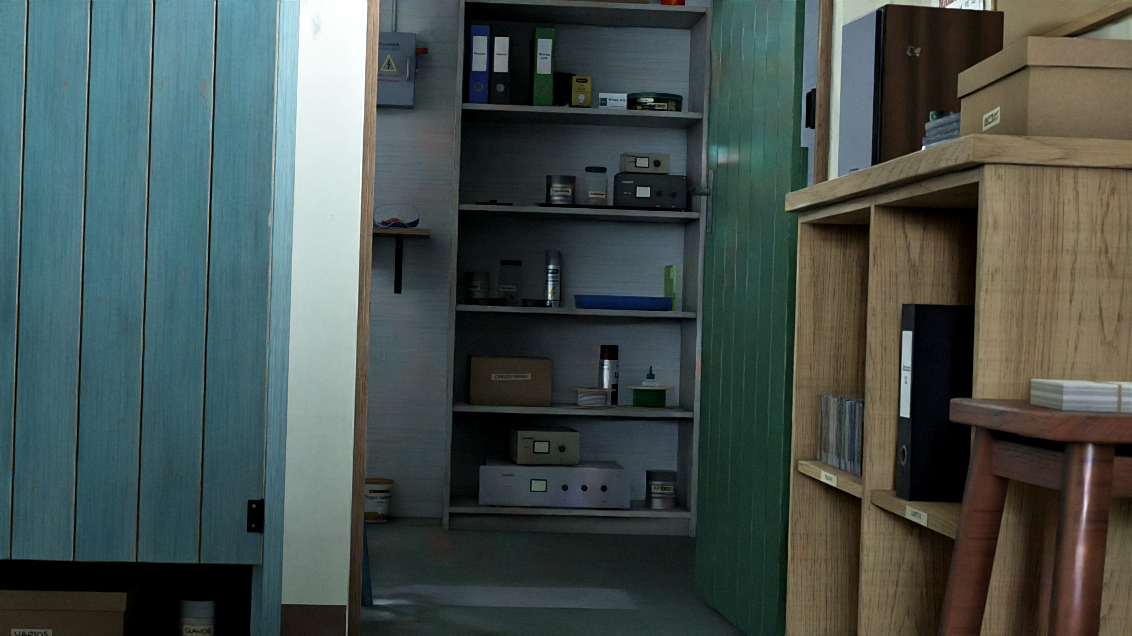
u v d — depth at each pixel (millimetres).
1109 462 1544
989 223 1902
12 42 2813
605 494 5575
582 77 5661
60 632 2950
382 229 5566
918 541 2377
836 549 2847
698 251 5590
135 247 2828
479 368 5602
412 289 5873
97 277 2824
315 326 3269
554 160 5907
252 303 2842
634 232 5927
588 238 5916
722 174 4167
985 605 1772
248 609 3253
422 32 5873
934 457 2231
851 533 2849
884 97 2622
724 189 4138
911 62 2629
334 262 3271
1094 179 1911
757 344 3741
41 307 2818
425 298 5876
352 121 3273
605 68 5919
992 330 1903
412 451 5874
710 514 4183
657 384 5860
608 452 5923
